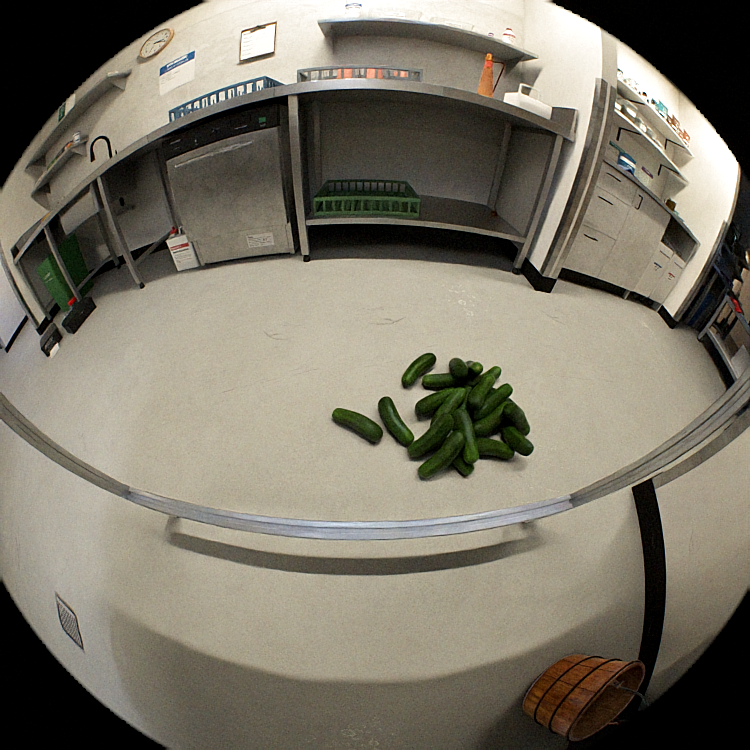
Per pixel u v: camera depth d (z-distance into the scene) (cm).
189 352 84.5
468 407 70.8
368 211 106.0
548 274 111.5
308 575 47.4
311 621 40.6
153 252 151.2
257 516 36.4
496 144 108.1
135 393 72.0
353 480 62.0
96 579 29.7
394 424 67.0
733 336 147.9
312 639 37.7
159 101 47.2
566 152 65.4
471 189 139.5
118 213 105.3
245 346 86.7
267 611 40.7
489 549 51.7
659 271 108.1
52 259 70.4
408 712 24.4
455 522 37.5
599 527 51.6
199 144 61.8
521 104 52.8
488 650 35.1
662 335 118.9
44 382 69.1
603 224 94.0
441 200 135.9
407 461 65.5
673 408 78.2
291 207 107.5
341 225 155.6
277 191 91.5
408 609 43.5
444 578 48.0
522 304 110.7
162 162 92.0
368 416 72.8
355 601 44.5
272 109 57.5
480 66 59.0
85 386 71.4
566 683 17.2
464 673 31.6
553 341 96.7
